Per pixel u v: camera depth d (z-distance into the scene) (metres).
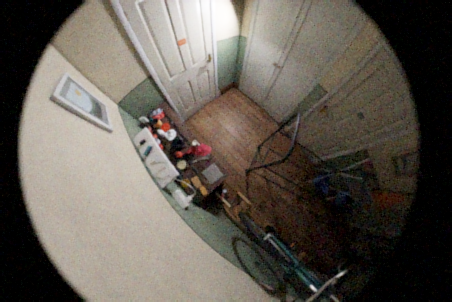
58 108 0.132
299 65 0.924
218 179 1.034
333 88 0.747
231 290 0.270
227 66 1.632
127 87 0.801
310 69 0.846
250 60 1.439
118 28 0.303
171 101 1.443
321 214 1.591
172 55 0.890
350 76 0.478
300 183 1.788
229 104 2.195
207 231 0.704
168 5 0.377
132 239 0.222
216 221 1.036
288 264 0.368
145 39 0.550
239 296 0.245
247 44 1.203
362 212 0.930
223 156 1.938
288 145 1.973
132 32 0.411
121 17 0.239
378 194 0.510
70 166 0.153
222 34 0.991
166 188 0.743
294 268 0.370
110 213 0.220
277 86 1.461
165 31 0.603
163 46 0.733
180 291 0.162
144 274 0.147
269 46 1.010
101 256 0.095
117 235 0.186
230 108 2.170
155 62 0.824
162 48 0.745
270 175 1.846
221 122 2.094
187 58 1.048
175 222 0.509
